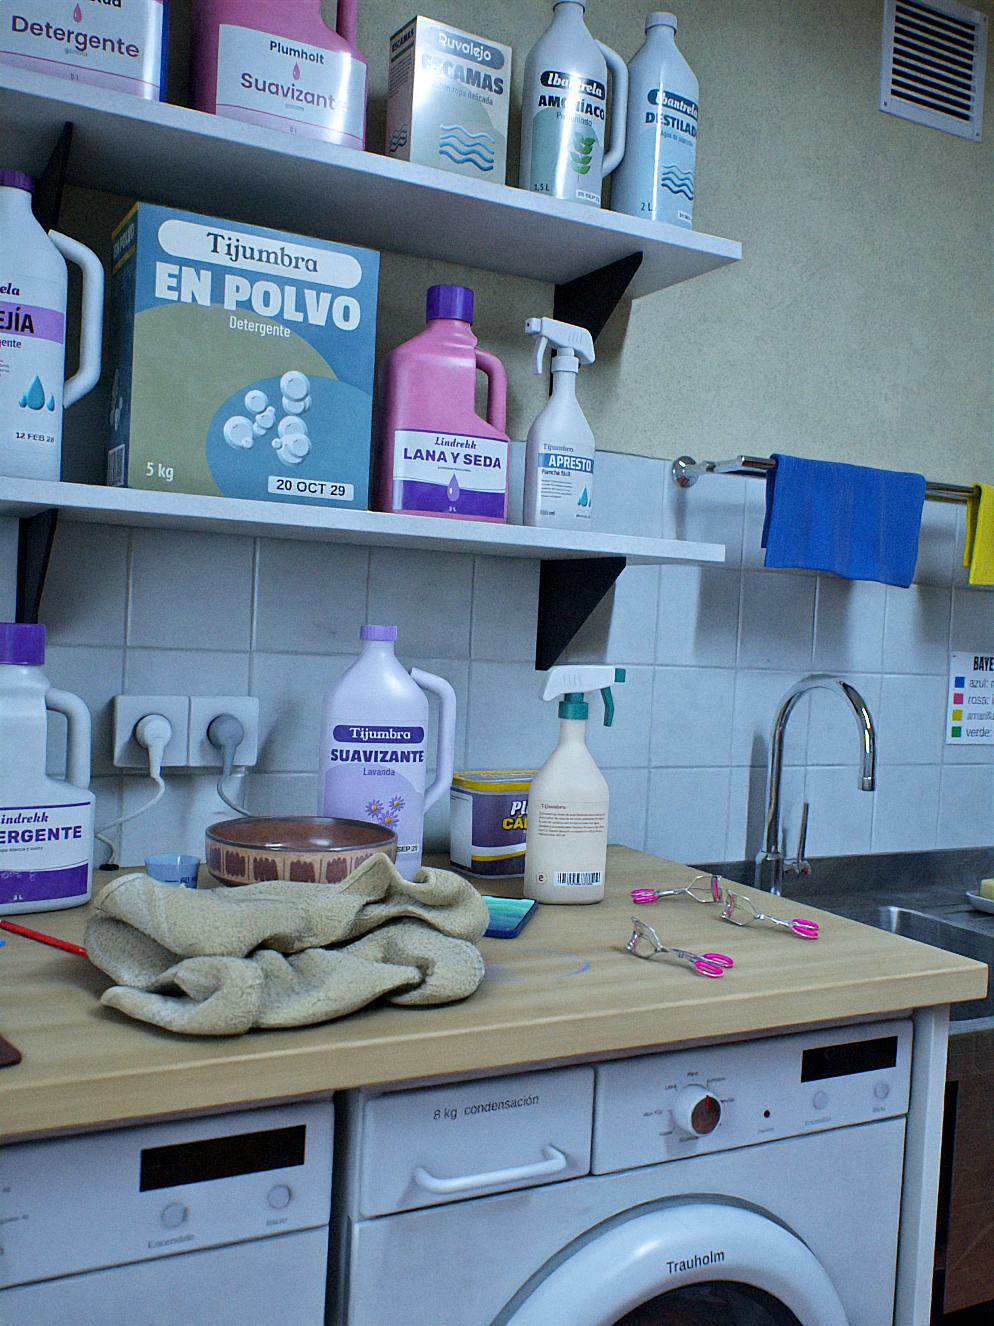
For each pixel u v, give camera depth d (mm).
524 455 1678
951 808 2105
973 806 2130
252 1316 932
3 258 1188
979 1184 1310
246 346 1313
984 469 2100
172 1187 894
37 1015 912
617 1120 1071
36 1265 852
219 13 1282
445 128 1428
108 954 987
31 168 1336
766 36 1836
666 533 1796
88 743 1265
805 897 1928
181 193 1393
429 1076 921
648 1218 1079
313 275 1345
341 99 1339
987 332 2088
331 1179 955
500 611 1674
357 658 1426
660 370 1777
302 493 1352
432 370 1431
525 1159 1028
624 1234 1060
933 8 1987
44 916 1201
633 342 1753
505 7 1630
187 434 1288
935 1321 1770
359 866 1095
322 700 1420
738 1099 1134
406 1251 985
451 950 1018
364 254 1372
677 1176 1110
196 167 1309
